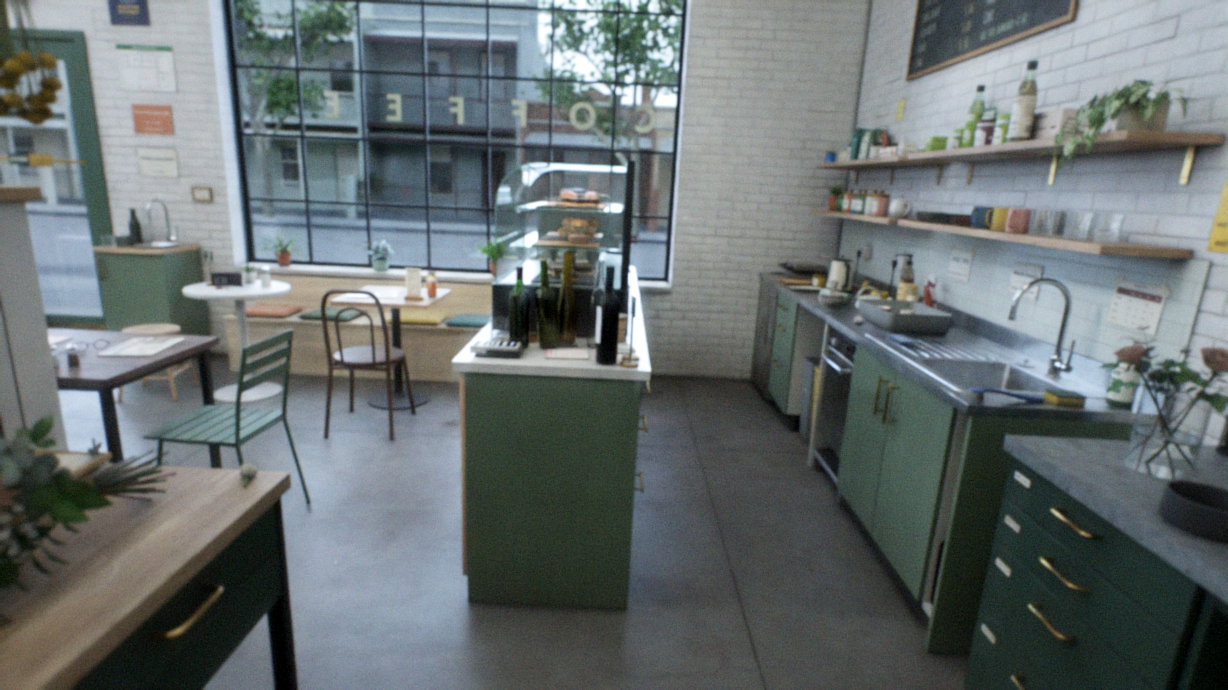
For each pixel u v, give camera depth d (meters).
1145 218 2.110
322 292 5.171
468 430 2.195
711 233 5.020
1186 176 1.956
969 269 3.130
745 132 4.832
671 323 5.203
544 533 2.286
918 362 2.462
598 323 2.134
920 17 3.788
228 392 4.380
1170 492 1.285
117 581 0.961
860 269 4.546
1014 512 1.709
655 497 3.221
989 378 2.541
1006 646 1.716
